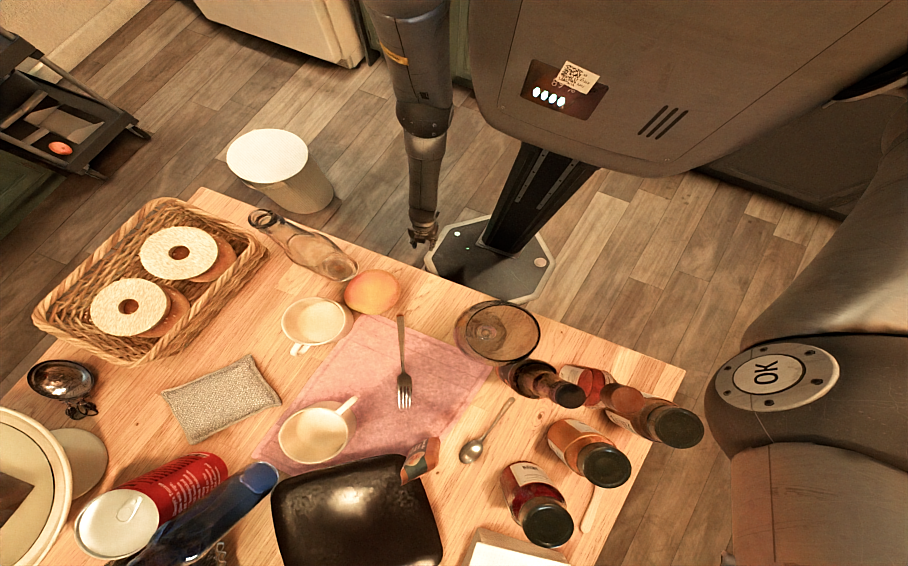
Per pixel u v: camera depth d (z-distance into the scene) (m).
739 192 1.589
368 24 1.440
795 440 0.102
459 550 0.429
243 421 0.456
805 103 0.219
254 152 1.196
